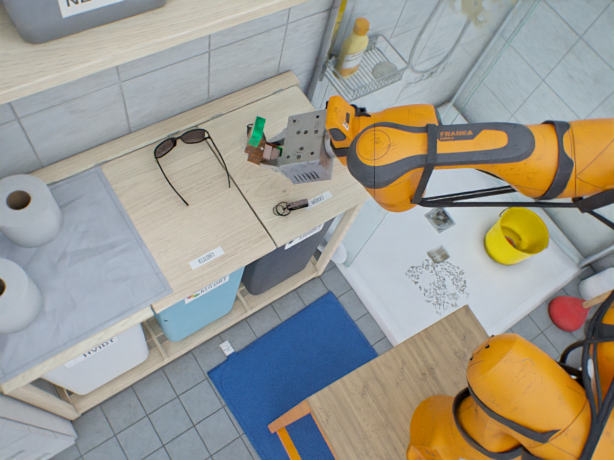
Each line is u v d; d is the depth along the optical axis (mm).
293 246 1357
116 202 1072
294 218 1134
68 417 1391
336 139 852
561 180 697
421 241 1908
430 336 1054
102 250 1024
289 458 1518
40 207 936
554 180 698
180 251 1054
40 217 929
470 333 1073
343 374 1651
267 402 1573
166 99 1127
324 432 945
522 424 646
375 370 1003
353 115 868
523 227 1942
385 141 728
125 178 1100
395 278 1823
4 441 954
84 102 993
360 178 751
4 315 848
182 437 1494
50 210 951
